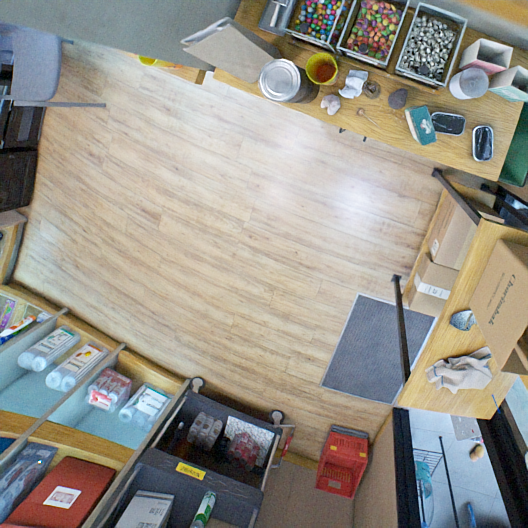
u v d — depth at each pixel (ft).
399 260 5.535
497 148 2.684
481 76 2.354
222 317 5.469
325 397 5.394
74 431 3.792
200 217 5.556
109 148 5.602
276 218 5.562
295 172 5.598
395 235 5.555
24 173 5.244
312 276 5.518
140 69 5.670
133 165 5.591
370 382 5.404
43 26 1.057
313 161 5.607
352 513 4.575
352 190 5.587
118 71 5.668
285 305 5.490
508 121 2.693
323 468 4.923
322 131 5.629
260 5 2.731
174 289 5.486
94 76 5.663
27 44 4.111
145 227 5.539
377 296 5.504
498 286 2.416
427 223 5.564
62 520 3.349
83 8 1.254
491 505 5.249
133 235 5.529
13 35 4.115
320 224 5.560
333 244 5.545
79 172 5.576
